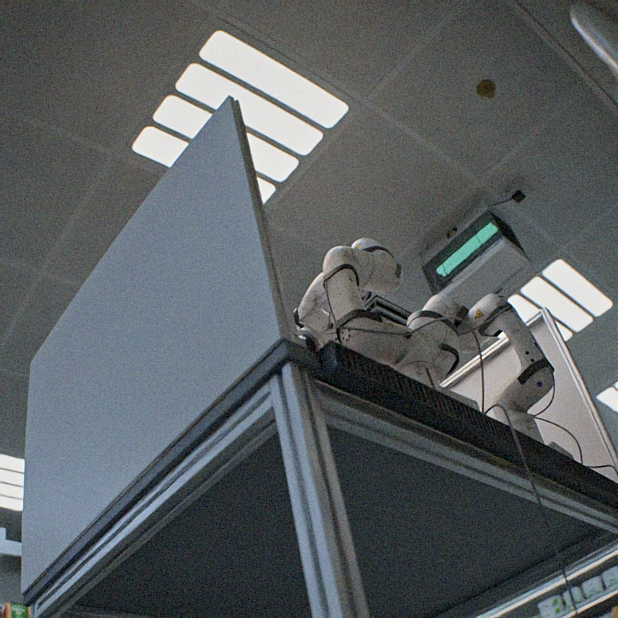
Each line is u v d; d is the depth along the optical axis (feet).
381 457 3.647
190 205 3.902
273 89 6.584
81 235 7.837
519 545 5.083
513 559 5.318
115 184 7.313
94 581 4.076
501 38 6.299
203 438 3.241
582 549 5.268
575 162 7.878
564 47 2.664
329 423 3.055
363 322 4.137
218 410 3.136
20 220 7.447
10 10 5.252
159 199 4.317
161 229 4.146
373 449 3.567
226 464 3.208
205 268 3.537
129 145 6.884
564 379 5.896
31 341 9.191
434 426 3.421
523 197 8.119
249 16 5.832
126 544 3.795
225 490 3.679
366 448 3.547
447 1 5.885
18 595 13.894
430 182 7.978
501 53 6.465
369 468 3.725
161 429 3.482
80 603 4.688
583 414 5.675
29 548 4.669
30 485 4.938
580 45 2.653
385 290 4.667
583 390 5.665
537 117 7.245
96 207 7.533
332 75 6.551
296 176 7.650
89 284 4.966
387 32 6.162
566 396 5.846
